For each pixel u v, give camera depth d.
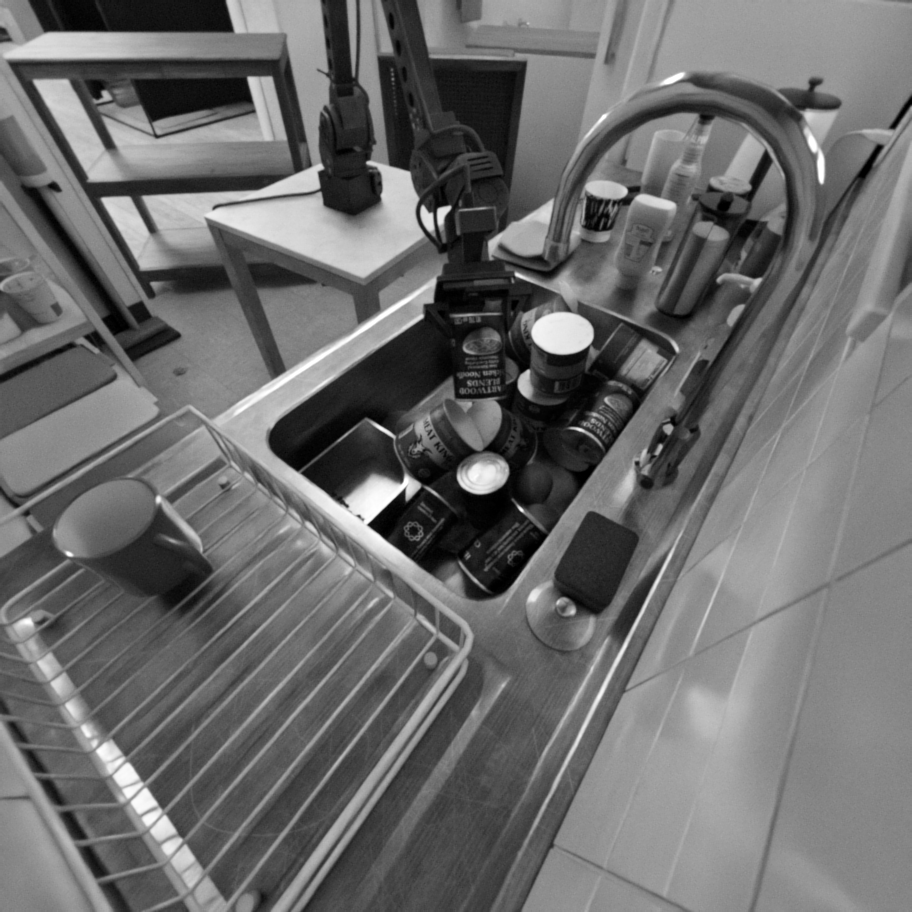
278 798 0.348
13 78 1.369
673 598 0.333
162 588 0.411
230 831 0.336
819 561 0.159
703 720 0.171
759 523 0.247
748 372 0.659
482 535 0.594
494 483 0.597
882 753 0.090
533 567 0.467
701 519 0.400
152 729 0.375
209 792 0.349
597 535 0.457
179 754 0.365
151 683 0.397
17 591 0.438
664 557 0.387
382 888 0.314
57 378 1.179
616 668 0.320
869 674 0.105
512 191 2.806
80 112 3.874
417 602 0.444
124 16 3.059
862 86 0.868
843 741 0.101
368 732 0.377
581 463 0.729
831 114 0.797
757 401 0.497
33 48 1.529
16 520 0.919
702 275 0.692
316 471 0.663
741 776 0.128
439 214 0.935
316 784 0.355
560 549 0.481
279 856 0.328
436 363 0.845
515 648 0.416
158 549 0.381
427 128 0.547
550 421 0.766
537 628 0.422
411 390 0.819
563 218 0.413
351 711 0.387
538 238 0.876
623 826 0.182
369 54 2.251
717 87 0.293
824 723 0.110
